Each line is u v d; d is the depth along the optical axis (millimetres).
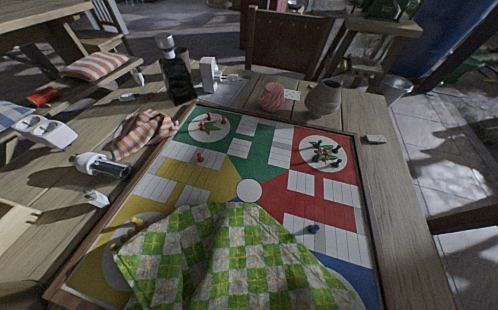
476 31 1494
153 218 293
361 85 1994
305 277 233
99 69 1105
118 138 417
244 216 289
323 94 410
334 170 363
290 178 349
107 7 1519
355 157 387
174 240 253
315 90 425
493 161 1331
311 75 883
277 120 455
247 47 880
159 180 339
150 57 2324
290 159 379
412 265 267
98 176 352
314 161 375
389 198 336
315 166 369
